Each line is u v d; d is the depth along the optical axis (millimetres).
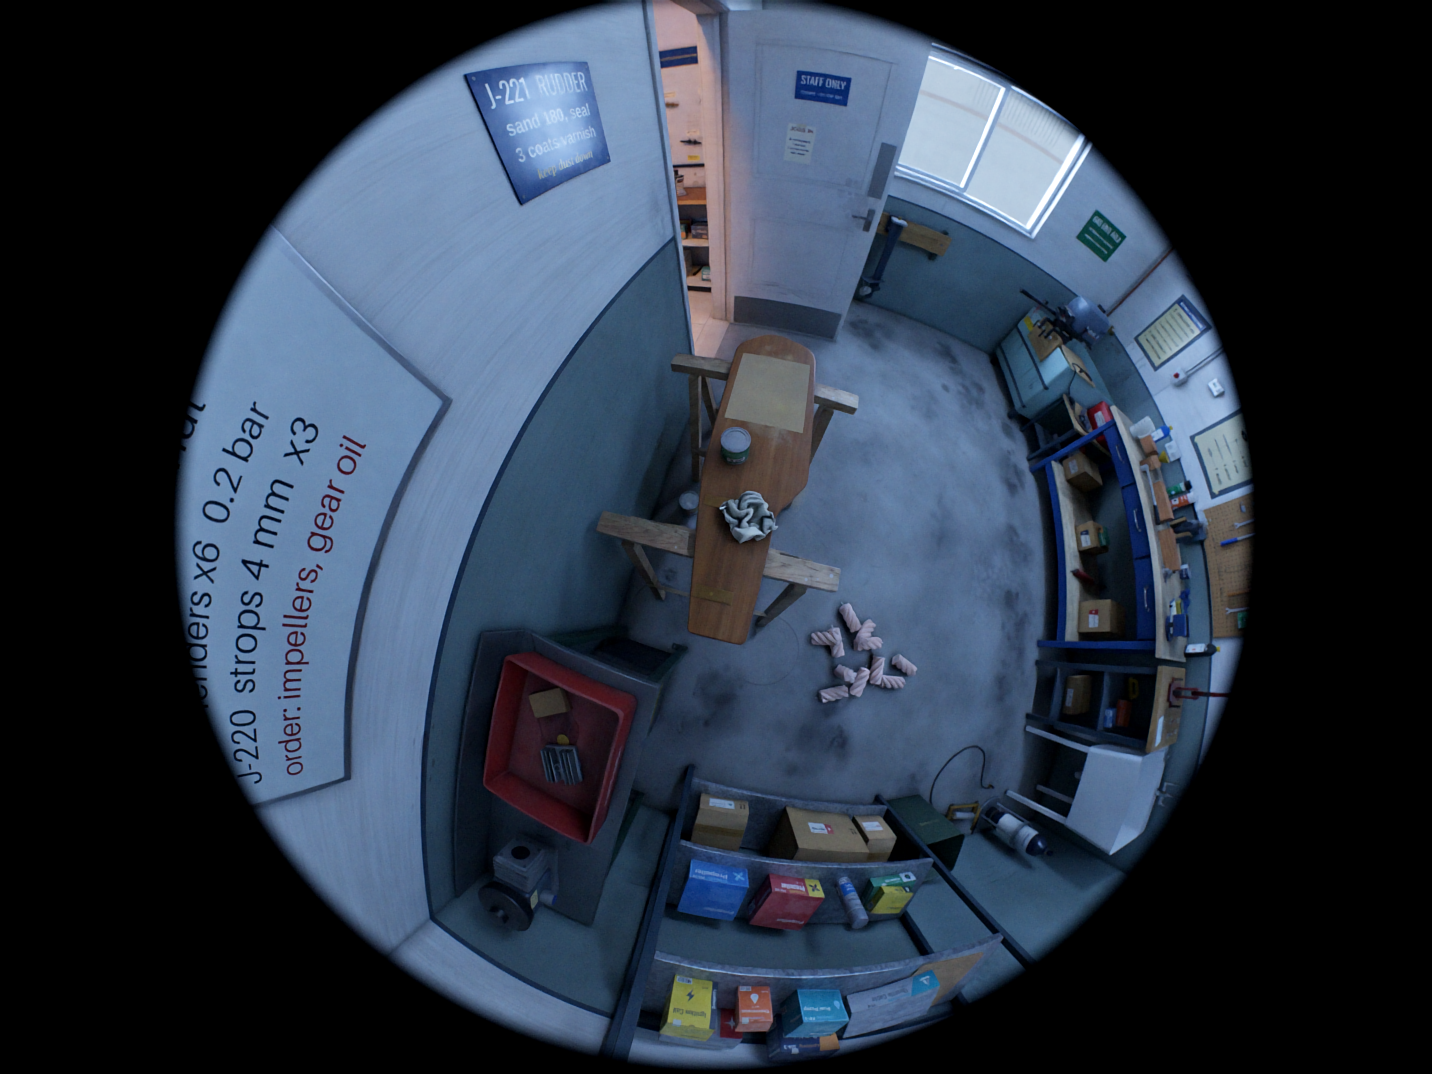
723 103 549
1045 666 1180
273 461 102
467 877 339
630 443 1094
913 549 1479
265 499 99
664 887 458
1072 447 1158
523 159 209
